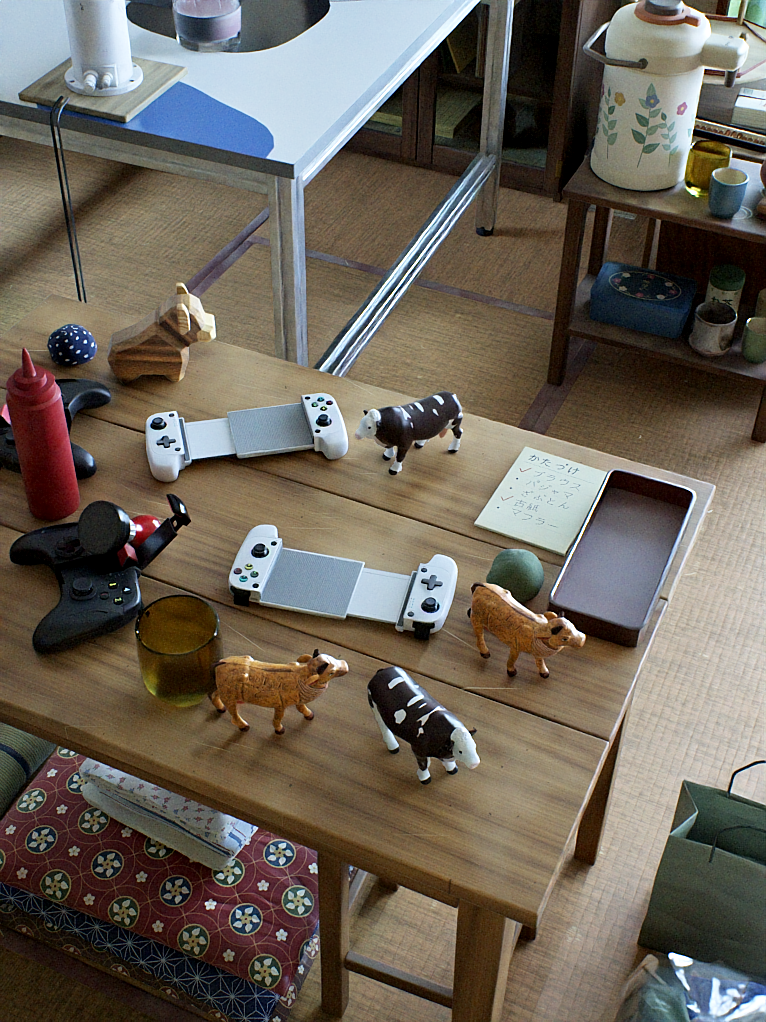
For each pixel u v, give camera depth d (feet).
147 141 6.852
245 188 6.839
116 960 5.814
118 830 5.793
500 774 3.948
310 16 7.960
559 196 11.043
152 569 4.560
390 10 8.050
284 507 4.807
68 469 4.631
